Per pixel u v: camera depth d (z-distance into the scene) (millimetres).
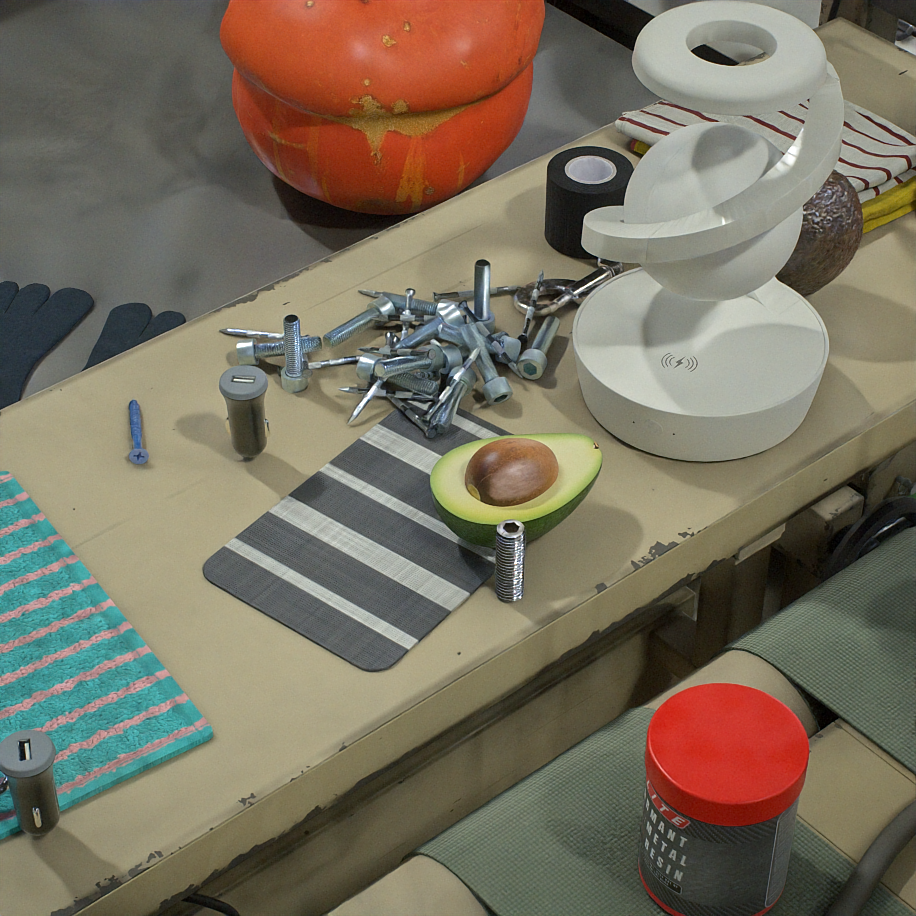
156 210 1746
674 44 1152
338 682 1129
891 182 1460
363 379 1307
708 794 1001
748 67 1135
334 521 1220
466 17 1614
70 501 1234
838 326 1361
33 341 1607
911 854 1100
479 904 1079
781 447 1273
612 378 1255
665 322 1296
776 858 1040
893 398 1307
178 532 1215
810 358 1269
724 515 1228
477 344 1301
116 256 1698
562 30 1964
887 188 1457
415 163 1652
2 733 1096
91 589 1174
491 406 1300
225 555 1198
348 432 1281
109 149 1813
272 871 1861
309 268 1405
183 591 1180
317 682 1129
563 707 2043
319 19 1605
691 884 1042
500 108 1671
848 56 1609
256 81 1639
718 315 1301
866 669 1193
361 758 1111
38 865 1038
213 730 1104
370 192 1667
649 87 1142
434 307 1354
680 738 1026
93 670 1129
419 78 1608
